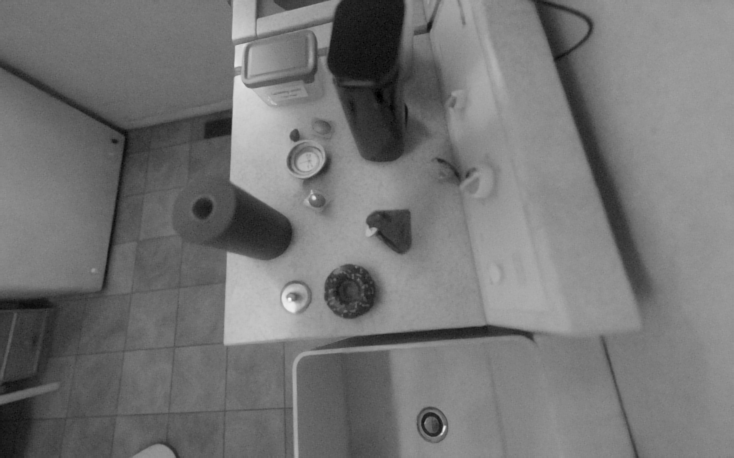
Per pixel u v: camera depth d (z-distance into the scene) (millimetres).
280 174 639
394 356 829
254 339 555
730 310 294
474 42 474
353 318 505
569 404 480
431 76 637
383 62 370
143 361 1551
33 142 1447
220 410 1417
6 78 1377
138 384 1523
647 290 394
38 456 1517
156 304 1625
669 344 371
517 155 390
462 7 506
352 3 395
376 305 532
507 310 432
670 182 340
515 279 406
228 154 1806
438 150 589
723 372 309
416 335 716
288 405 1368
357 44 381
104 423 1501
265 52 613
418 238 550
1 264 1275
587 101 462
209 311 1559
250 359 1455
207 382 1463
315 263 573
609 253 336
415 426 776
